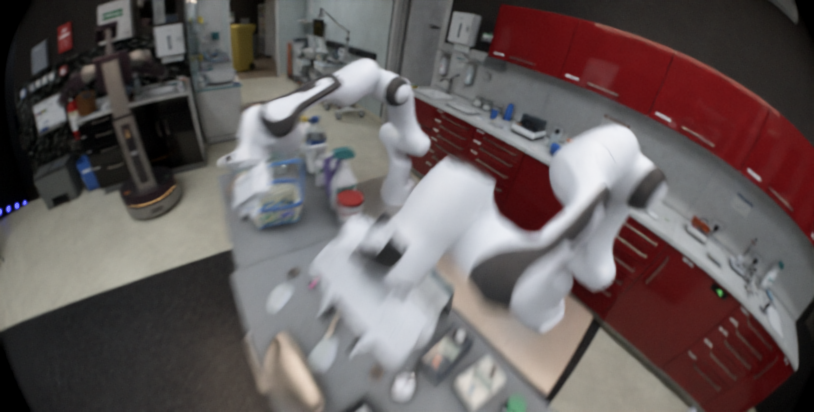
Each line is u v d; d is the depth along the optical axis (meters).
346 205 0.866
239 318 1.371
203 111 2.652
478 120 2.138
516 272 0.279
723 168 1.133
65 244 1.284
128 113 1.363
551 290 0.774
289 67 5.804
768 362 0.610
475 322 0.866
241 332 1.308
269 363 0.488
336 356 0.554
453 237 0.321
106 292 1.184
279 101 0.592
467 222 0.320
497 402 0.514
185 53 2.075
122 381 0.841
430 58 3.768
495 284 0.286
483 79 2.470
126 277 1.328
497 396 0.526
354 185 0.957
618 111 1.629
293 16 5.427
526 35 1.704
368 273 0.375
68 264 1.178
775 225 0.851
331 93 0.678
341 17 4.267
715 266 1.019
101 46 1.409
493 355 0.609
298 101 0.616
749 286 0.908
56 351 0.688
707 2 0.860
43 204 1.451
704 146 1.037
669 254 1.193
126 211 1.781
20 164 1.864
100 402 0.677
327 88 0.661
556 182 0.407
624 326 1.490
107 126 1.587
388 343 0.339
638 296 1.385
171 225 1.797
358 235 0.310
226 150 2.857
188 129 2.162
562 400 1.247
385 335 0.342
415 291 0.685
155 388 0.905
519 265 0.281
